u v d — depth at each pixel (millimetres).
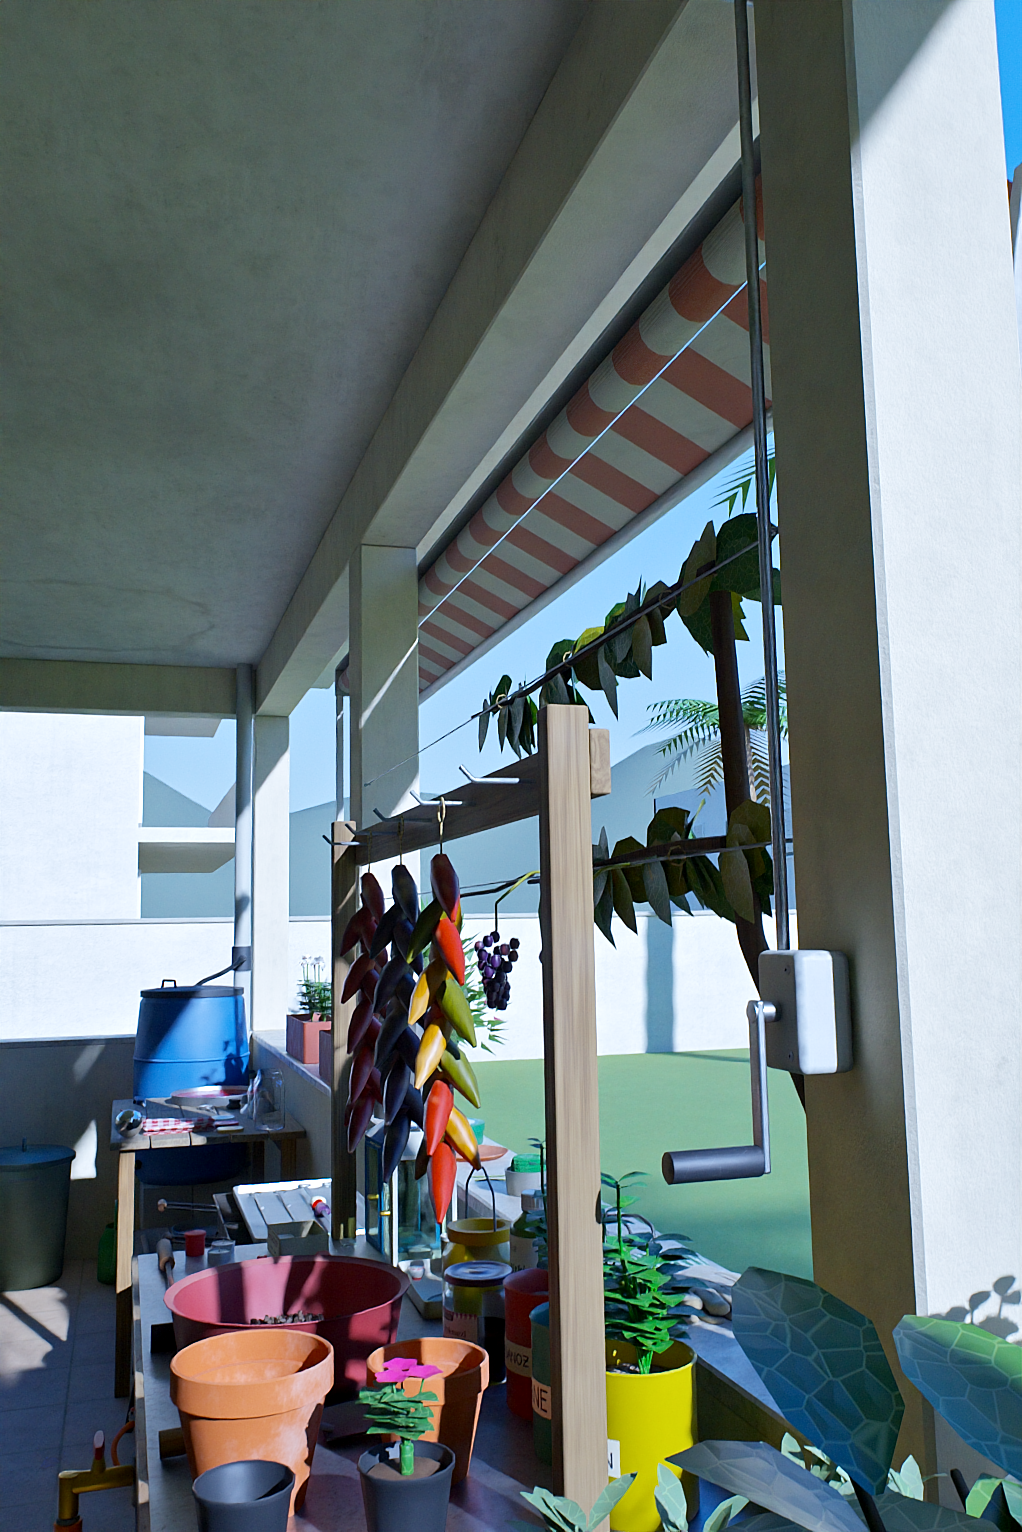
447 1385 1151
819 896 1071
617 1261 1173
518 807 1291
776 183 1169
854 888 1020
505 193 2032
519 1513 1106
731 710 1302
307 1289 1599
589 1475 1013
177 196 2090
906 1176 945
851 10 1062
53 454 3196
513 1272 1467
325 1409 1317
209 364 2708
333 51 1753
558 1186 1037
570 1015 1058
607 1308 1166
